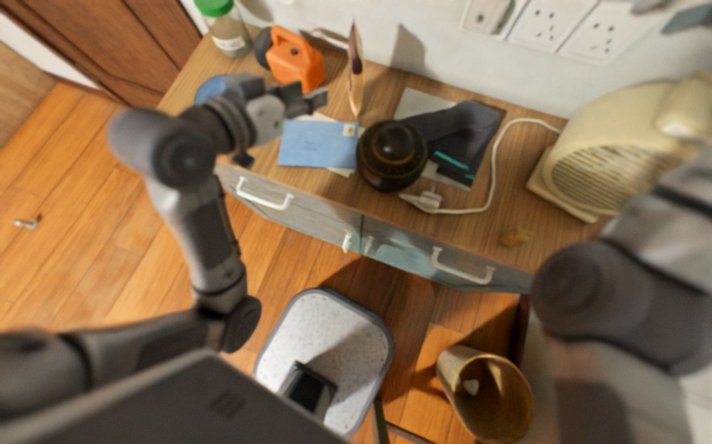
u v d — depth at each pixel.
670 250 0.202
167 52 0.902
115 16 0.817
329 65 0.606
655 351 0.205
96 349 0.237
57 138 1.453
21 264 1.278
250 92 0.301
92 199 1.363
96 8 0.817
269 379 0.914
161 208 0.278
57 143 1.446
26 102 1.458
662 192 0.220
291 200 0.687
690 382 0.590
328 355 0.934
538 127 0.563
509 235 0.465
